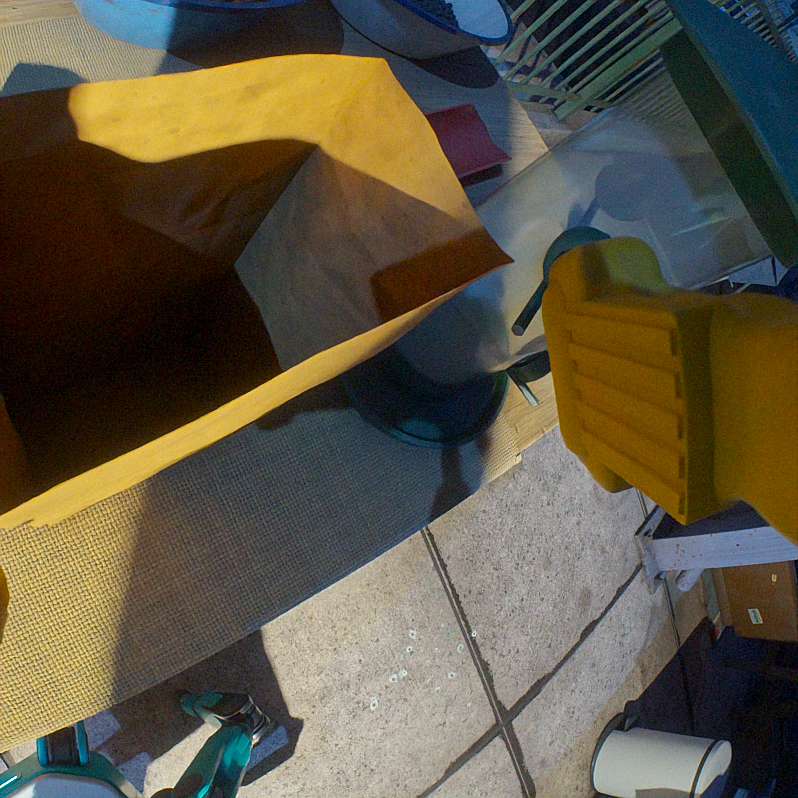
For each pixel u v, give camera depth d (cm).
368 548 29.3
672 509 5.0
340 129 12.5
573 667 132.9
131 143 9.5
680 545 148.8
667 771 103.3
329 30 40.8
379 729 103.6
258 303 19.0
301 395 30.0
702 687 165.9
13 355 16.9
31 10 28.7
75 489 7.2
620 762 119.0
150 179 11.4
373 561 114.0
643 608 154.2
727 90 9.5
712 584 182.0
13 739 18.9
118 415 25.3
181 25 28.2
